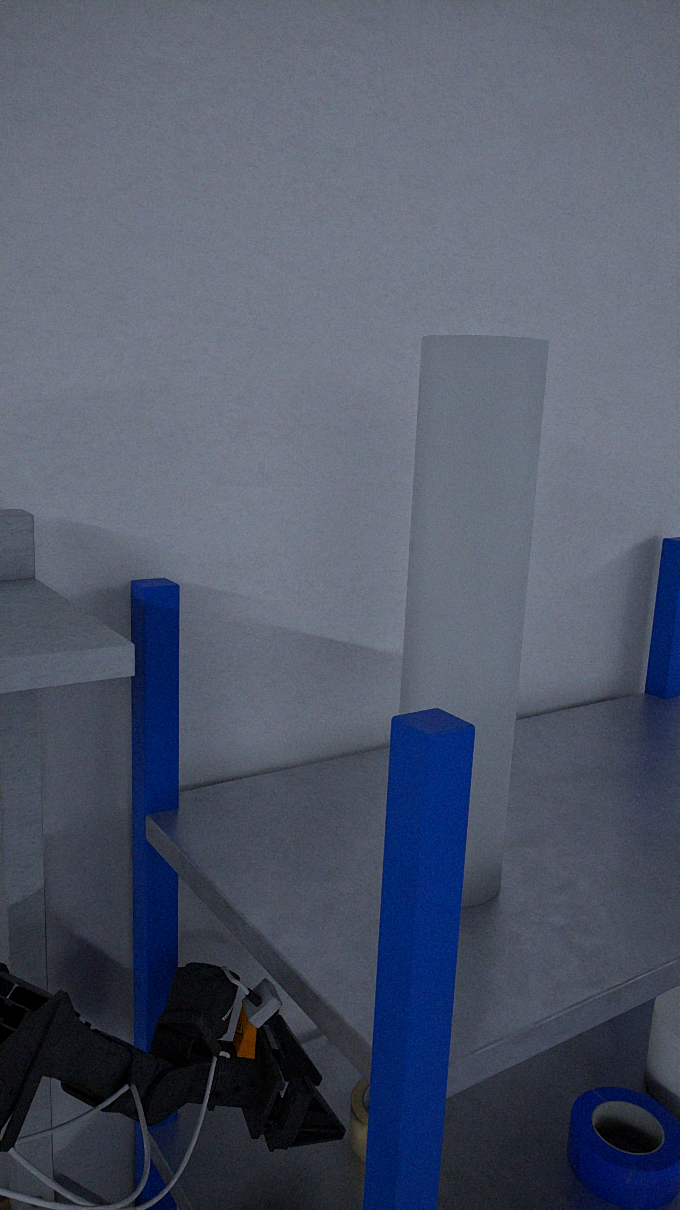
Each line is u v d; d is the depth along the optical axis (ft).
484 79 3.677
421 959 2.001
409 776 1.940
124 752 3.433
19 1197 2.139
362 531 3.812
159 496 3.298
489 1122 3.690
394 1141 2.110
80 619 2.392
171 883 3.400
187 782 3.607
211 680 3.571
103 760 3.394
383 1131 2.146
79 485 3.133
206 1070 3.138
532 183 3.916
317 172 3.369
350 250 3.510
